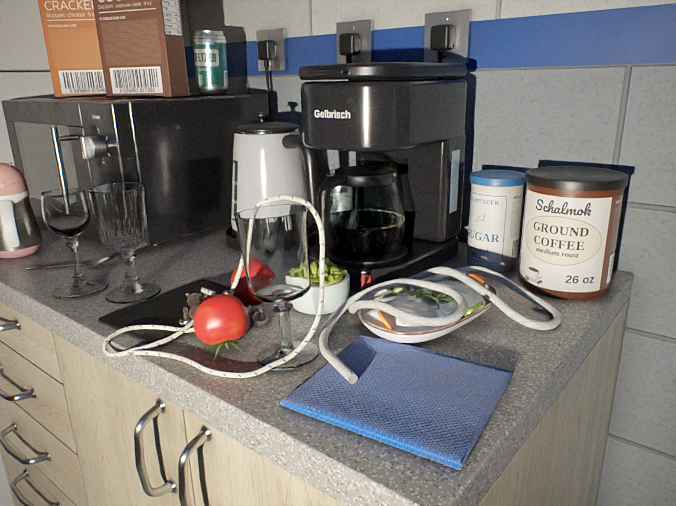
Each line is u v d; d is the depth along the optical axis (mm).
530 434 527
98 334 667
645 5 737
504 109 896
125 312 721
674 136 755
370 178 769
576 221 704
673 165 764
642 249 818
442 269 724
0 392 1009
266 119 1145
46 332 889
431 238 879
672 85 741
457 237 916
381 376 540
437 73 758
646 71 756
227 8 1241
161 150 963
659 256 806
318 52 1108
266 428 484
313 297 687
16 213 946
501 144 915
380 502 412
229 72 1291
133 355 617
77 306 752
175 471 716
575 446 716
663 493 893
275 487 572
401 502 397
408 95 713
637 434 895
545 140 867
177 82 995
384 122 710
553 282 740
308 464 458
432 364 561
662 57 740
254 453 581
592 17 780
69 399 901
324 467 445
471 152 953
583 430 740
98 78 1113
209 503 678
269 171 939
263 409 506
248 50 1233
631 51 761
